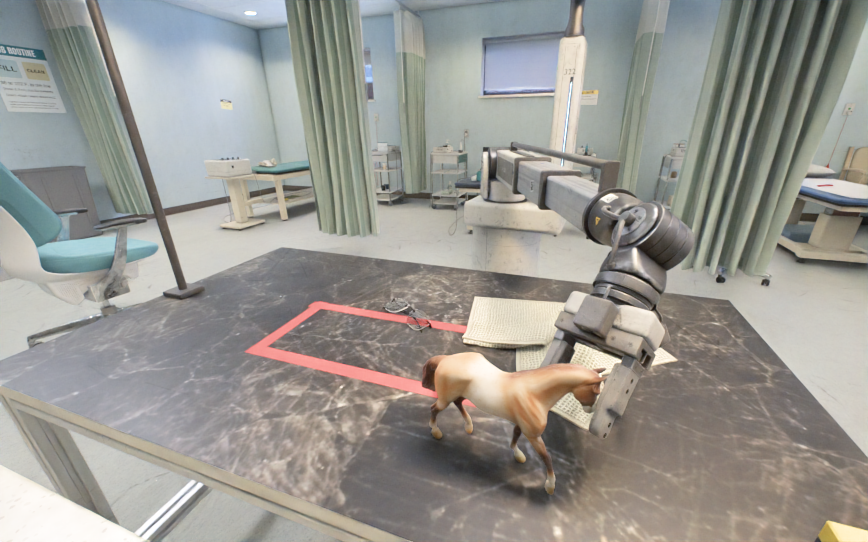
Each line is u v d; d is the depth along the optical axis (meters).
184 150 5.120
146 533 0.845
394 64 5.472
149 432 0.464
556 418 0.483
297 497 0.381
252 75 6.021
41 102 3.705
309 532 1.054
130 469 1.253
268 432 0.463
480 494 0.383
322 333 0.688
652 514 0.363
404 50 4.760
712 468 0.411
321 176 3.221
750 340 0.657
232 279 0.939
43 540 0.188
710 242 2.388
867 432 1.387
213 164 3.979
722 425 0.470
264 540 1.034
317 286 0.894
